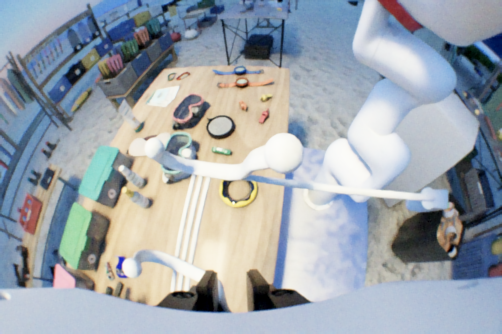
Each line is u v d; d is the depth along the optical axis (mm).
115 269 363
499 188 929
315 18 3695
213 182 521
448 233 534
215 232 442
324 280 489
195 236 141
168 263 134
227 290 360
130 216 459
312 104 1754
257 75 809
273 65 2188
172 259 135
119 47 1529
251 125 635
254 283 69
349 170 381
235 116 662
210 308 56
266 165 89
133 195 410
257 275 80
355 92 1883
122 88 1533
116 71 1462
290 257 543
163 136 612
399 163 265
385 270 890
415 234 764
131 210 470
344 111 1700
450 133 528
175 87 788
